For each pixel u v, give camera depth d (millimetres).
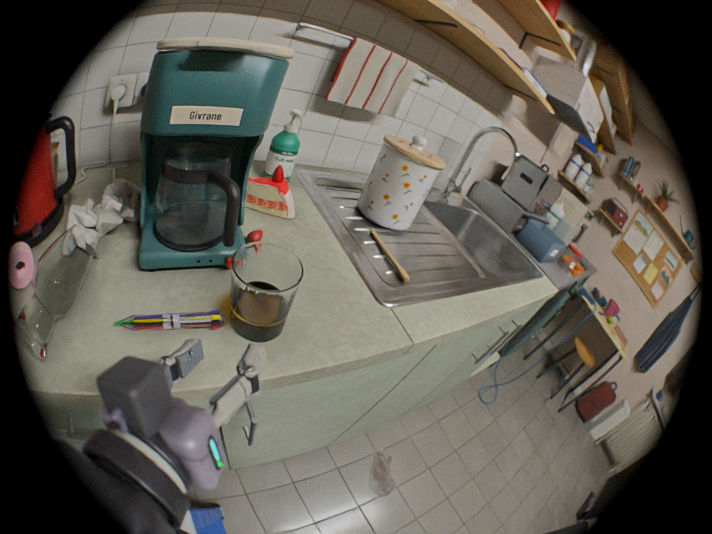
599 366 1644
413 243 671
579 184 1430
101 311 250
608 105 911
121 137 453
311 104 666
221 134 259
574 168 1406
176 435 73
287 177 644
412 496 960
